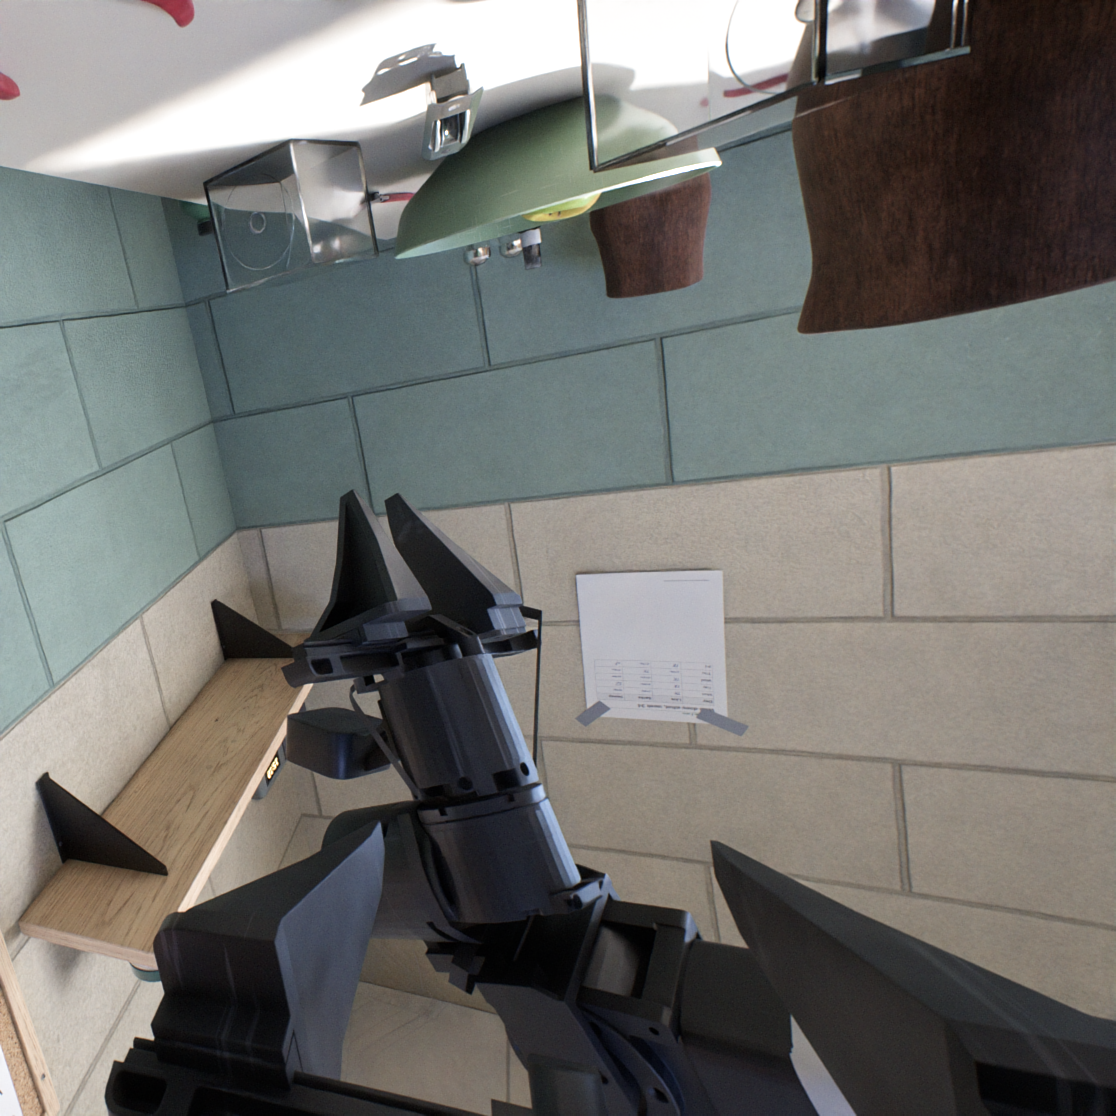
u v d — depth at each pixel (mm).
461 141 376
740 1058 247
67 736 983
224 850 1350
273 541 1526
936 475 1024
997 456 994
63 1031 913
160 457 1294
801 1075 236
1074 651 1025
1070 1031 102
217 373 1465
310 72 316
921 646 1091
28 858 891
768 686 1192
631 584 1231
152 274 1342
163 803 1017
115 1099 145
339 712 411
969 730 1099
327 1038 157
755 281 1042
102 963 996
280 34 268
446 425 1294
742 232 1032
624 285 947
